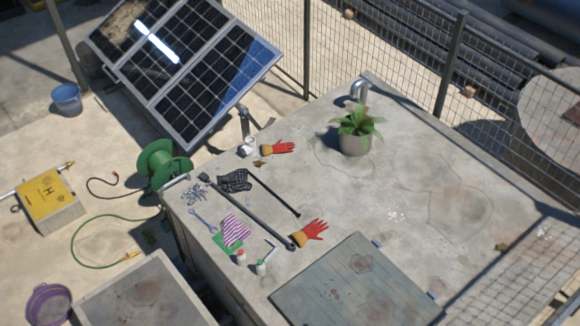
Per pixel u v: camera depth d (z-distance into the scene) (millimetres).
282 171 3759
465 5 5867
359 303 3040
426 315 2989
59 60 6151
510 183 3671
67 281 4270
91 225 4627
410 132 4003
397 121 4081
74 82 5890
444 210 3525
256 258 3295
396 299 3054
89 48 5886
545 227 3429
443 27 5770
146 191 4777
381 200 3583
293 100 5668
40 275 4308
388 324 2955
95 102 5671
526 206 3541
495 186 3655
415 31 6033
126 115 5536
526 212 3509
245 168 3730
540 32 6437
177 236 4011
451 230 3420
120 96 5732
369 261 3220
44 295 4142
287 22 6616
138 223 4637
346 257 3239
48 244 4502
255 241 3377
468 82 5839
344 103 4220
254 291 3147
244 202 3581
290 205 3561
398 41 6340
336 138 3967
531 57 5292
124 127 5419
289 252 3321
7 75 5979
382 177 3715
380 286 3109
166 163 4281
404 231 3418
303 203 3572
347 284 3119
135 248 4469
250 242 3372
